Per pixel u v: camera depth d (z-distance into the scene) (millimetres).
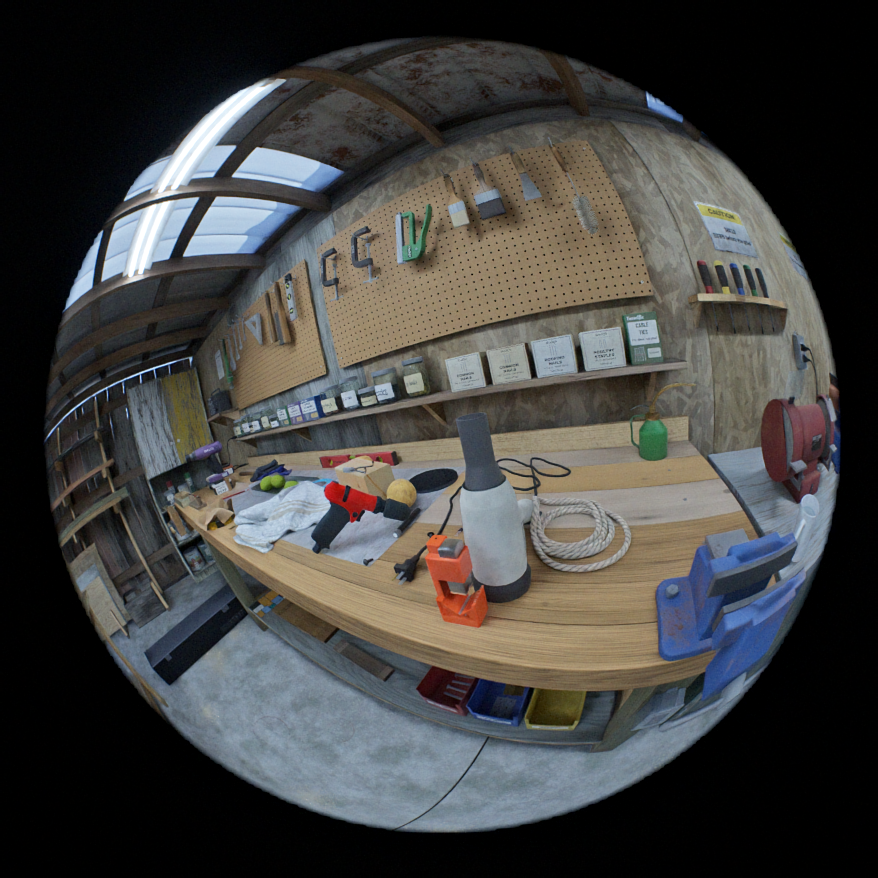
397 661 857
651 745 221
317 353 1179
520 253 712
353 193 910
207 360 1872
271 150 492
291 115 337
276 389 1404
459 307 848
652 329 566
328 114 420
